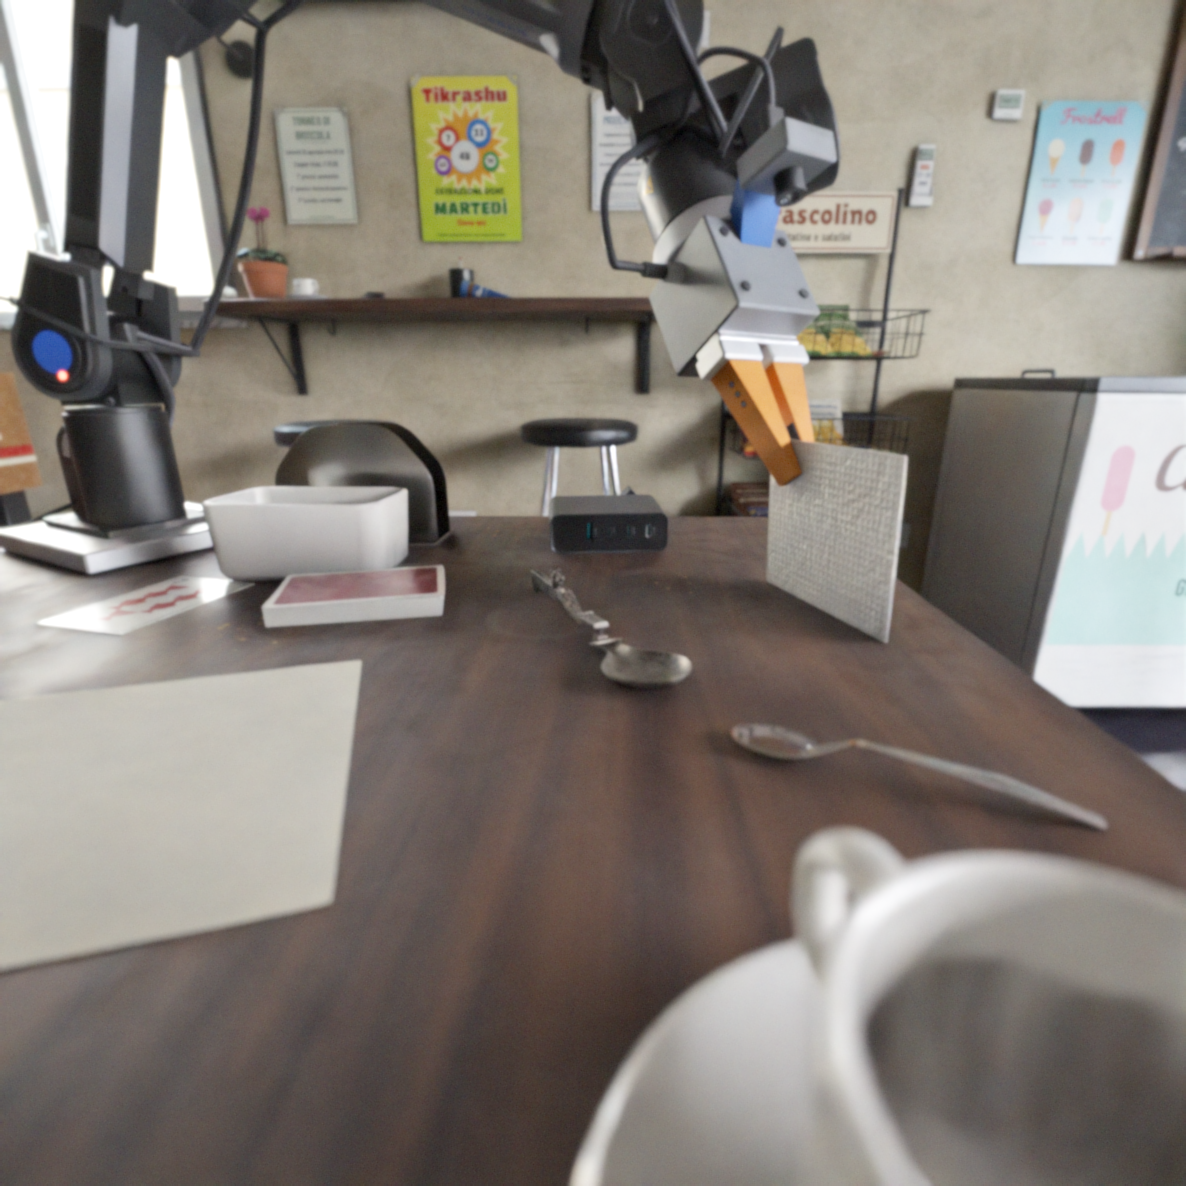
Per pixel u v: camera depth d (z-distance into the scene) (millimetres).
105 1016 126
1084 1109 86
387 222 1942
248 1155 104
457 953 141
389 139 1873
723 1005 112
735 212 355
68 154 397
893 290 1982
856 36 1779
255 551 389
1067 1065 87
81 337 414
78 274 403
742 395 356
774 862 168
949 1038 90
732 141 372
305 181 1900
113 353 431
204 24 417
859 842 96
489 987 133
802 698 255
